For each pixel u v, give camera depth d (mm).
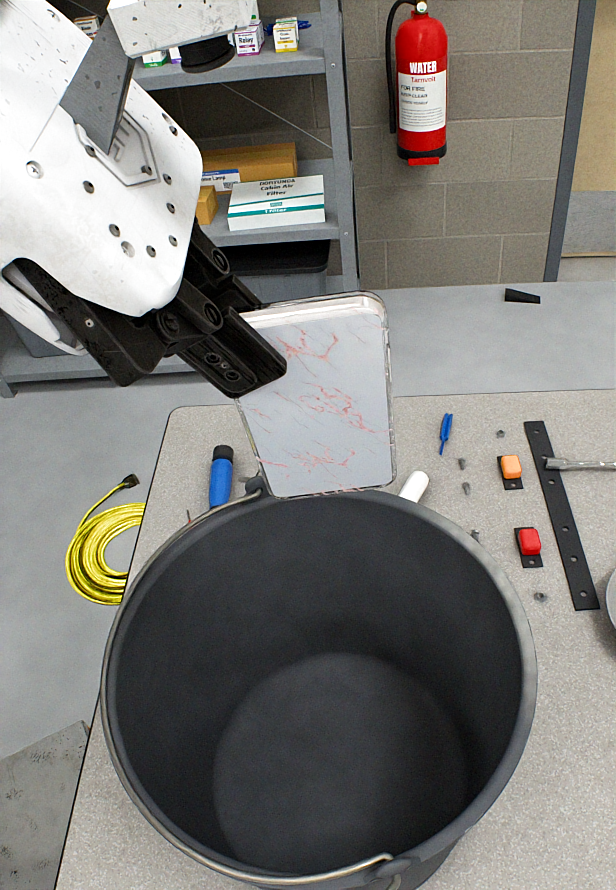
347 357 299
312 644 708
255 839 615
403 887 492
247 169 1939
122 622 491
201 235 272
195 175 254
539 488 876
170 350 258
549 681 700
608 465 872
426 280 2470
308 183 1905
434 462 923
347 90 1916
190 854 373
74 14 1839
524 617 463
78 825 643
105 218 199
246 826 624
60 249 193
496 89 1962
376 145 2111
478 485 889
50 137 189
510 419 965
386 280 2477
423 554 562
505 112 2011
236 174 1950
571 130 2038
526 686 430
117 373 225
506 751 405
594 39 1965
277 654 699
